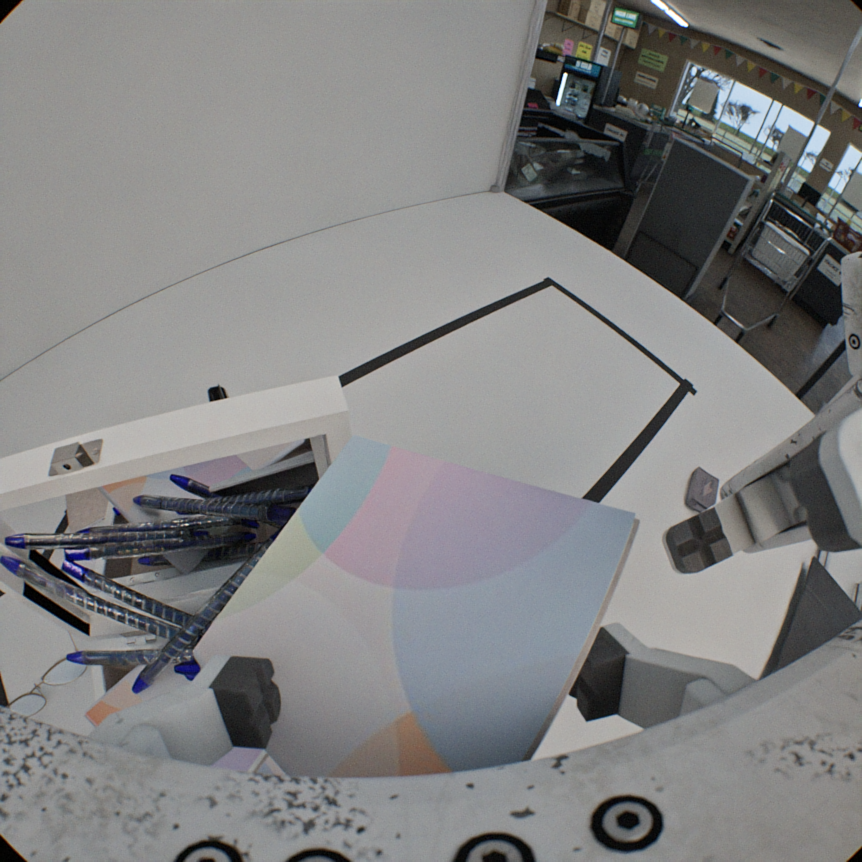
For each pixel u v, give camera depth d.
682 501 0.464
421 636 0.089
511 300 0.665
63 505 0.143
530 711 0.069
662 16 4.994
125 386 0.461
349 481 0.133
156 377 0.476
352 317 0.588
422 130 0.714
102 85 0.296
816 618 0.345
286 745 0.077
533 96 2.159
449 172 0.849
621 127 3.726
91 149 0.348
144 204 0.467
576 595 0.082
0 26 0.155
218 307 0.573
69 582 0.181
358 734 0.076
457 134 0.775
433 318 0.608
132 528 0.173
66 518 0.149
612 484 0.467
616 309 0.703
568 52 5.806
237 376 0.494
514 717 0.069
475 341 0.588
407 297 0.633
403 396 0.507
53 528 0.149
